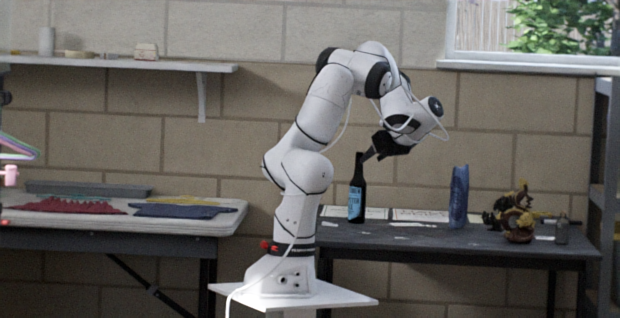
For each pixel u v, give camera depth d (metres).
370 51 4.311
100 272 5.498
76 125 5.455
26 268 5.513
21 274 5.516
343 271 5.450
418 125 4.615
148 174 5.458
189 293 5.487
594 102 5.297
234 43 5.397
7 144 3.610
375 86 4.201
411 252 4.564
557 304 5.418
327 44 5.379
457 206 4.888
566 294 5.412
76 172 5.470
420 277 5.435
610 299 5.210
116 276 5.497
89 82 5.437
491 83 5.360
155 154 5.449
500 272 5.418
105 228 4.842
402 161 5.401
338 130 5.404
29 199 5.178
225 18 5.391
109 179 5.466
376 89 4.206
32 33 5.433
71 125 5.456
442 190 5.403
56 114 5.456
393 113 4.580
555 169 5.374
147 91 5.429
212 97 5.419
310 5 5.371
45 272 5.510
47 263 5.505
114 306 5.507
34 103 5.455
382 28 5.364
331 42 5.378
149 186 5.422
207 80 5.414
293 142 4.162
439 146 5.390
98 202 5.071
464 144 5.384
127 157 5.455
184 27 5.402
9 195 5.260
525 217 4.660
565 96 5.350
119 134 5.449
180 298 5.491
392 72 4.369
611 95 4.903
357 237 4.636
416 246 4.521
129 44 5.417
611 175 4.926
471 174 5.393
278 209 4.140
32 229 4.899
